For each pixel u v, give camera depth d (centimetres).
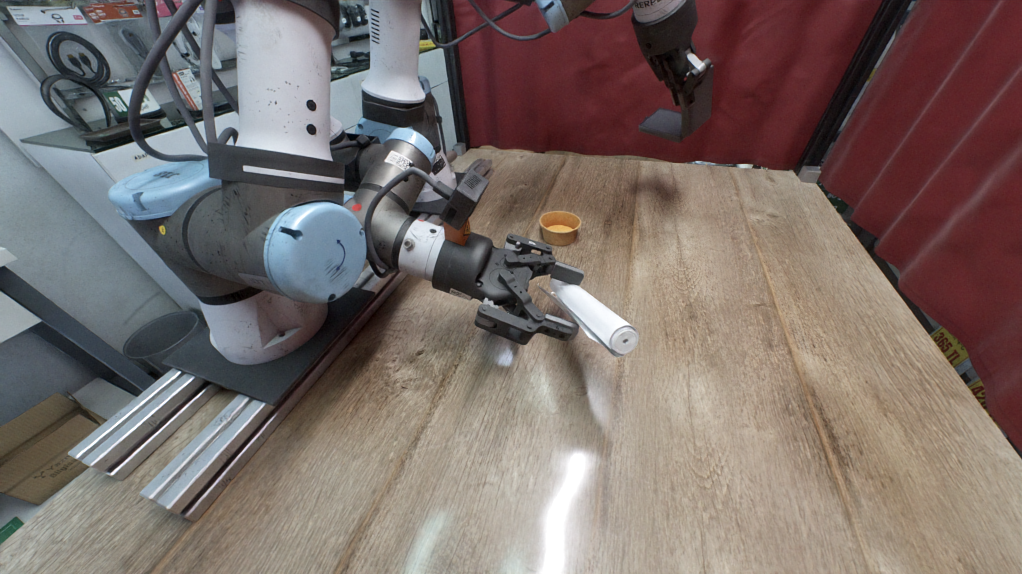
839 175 68.5
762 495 30.8
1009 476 30.8
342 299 47.3
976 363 38.9
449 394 40.3
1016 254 36.9
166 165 33.0
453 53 84.4
